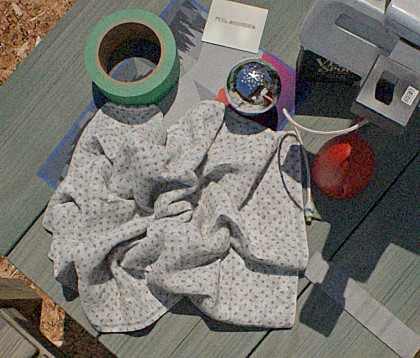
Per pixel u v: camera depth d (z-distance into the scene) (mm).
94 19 752
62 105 747
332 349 731
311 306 734
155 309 730
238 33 748
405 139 742
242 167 705
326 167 669
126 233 691
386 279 734
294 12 751
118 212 702
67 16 753
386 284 734
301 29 555
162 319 734
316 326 732
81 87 748
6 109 748
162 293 731
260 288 725
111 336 734
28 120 747
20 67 750
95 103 746
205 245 671
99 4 753
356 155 641
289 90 745
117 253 708
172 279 682
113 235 682
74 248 667
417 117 744
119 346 733
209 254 686
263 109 689
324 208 739
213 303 686
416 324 732
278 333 732
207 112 722
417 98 420
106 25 702
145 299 729
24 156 745
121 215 708
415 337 728
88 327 734
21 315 1149
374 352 730
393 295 734
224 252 726
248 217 734
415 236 737
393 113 420
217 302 702
